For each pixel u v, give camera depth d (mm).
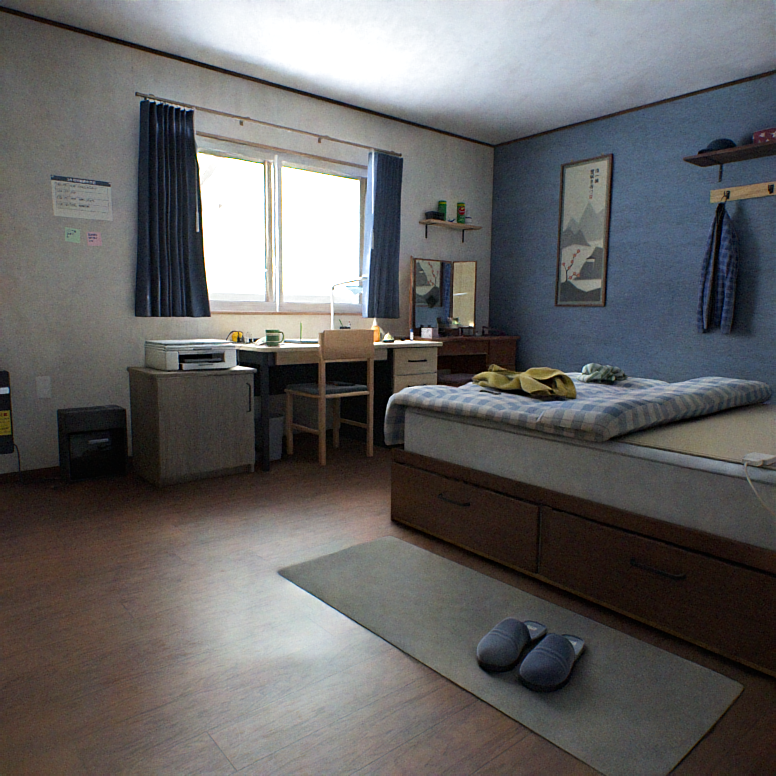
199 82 3633
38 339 3226
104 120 3325
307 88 4022
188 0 2902
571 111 4415
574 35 3219
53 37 3134
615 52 3421
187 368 3176
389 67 3664
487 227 5371
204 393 3225
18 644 1660
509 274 5282
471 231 5246
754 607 1535
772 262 3718
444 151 4952
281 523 2637
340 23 3115
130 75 3386
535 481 2098
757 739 1318
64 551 2304
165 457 3125
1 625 1759
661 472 1749
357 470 3544
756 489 1558
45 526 2568
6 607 1866
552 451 2035
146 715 1374
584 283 4711
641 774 1208
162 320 3633
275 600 1931
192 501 2929
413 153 4746
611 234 4522
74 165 3253
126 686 1480
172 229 3521
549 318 4994
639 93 4044
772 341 3747
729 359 3946
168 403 3107
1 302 3103
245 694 1454
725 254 3777
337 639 1704
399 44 3350
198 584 2038
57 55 3153
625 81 3841
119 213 3421
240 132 3828
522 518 2091
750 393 2578
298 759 1244
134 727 1334
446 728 1342
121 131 3385
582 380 2920
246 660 1596
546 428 2019
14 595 1944
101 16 3070
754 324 3818
